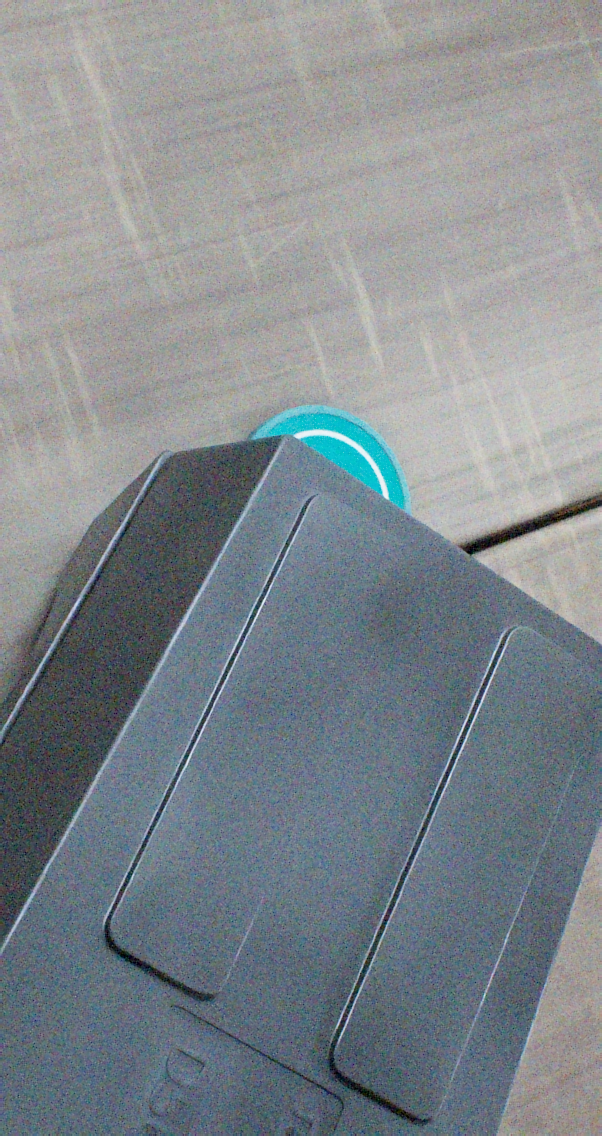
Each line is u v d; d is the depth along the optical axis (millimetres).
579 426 305
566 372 306
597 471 306
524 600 217
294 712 202
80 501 269
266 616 202
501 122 308
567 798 215
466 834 208
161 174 281
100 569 224
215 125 286
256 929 197
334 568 206
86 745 198
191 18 287
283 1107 196
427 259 298
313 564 205
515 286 304
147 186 280
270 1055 196
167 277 279
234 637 201
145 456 274
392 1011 201
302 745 201
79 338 272
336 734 203
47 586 265
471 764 209
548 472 302
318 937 200
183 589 203
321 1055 198
